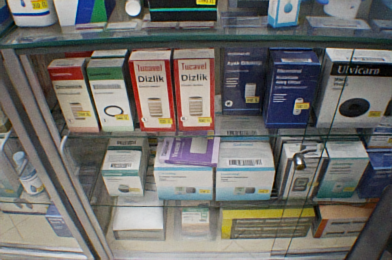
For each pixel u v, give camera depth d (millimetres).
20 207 1123
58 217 999
